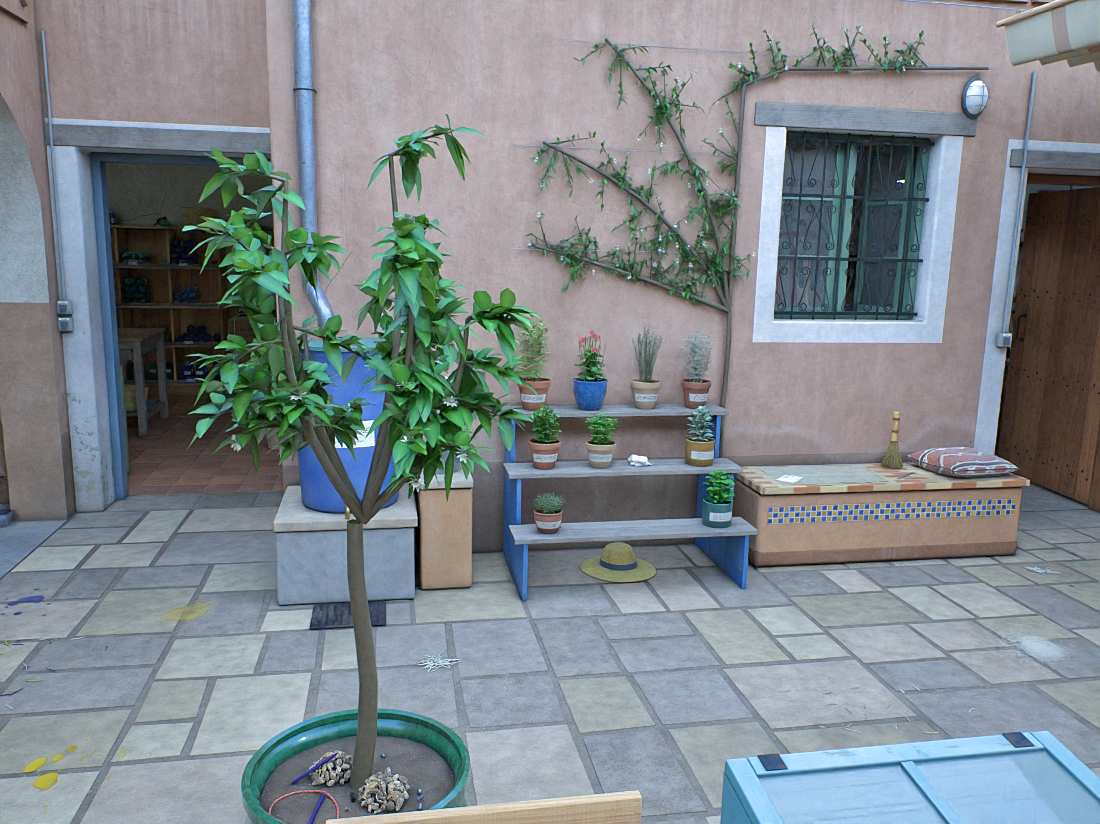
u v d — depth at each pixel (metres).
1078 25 3.908
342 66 4.140
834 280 4.989
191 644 3.564
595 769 2.770
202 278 9.389
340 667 3.399
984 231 4.907
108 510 5.299
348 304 4.349
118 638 3.604
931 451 4.904
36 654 3.458
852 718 3.108
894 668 3.494
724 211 4.567
